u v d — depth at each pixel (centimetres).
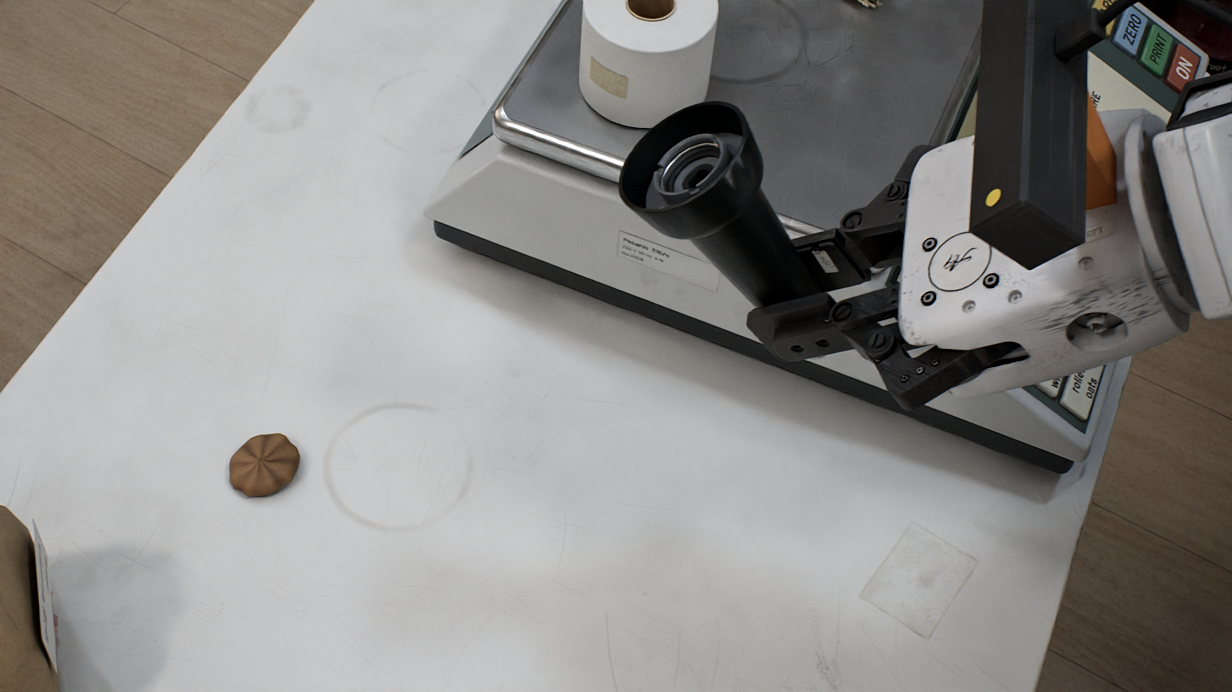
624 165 71.9
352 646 89.4
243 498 95.1
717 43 98.9
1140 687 176.3
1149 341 64.0
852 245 73.2
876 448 97.0
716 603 90.8
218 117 228.6
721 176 67.5
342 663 88.8
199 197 109.3
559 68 97.6
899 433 97.6
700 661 88.7
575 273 101.3
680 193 69.2
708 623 90.1
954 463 96.3
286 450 95.7
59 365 101.0
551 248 99.9
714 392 99.5
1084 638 179.8
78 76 233.6
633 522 94.0
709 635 89.7
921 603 90.8
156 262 105.9
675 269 96.0
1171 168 56.7
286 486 95.6
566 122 94.9
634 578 91.8
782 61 97.9
